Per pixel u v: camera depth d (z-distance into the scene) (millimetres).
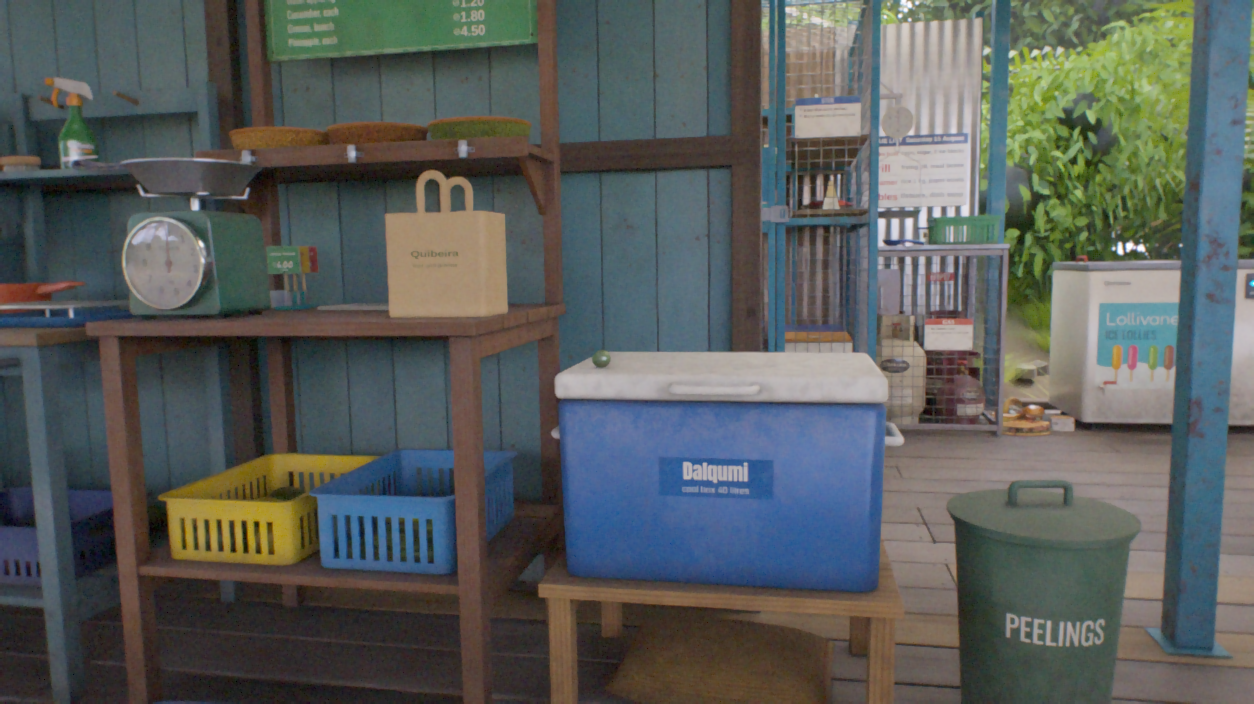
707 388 1437
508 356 2227
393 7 2017
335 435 2347
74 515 2072
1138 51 12939
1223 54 1744
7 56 2412
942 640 1958
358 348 2305
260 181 2110
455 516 1596
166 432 2452
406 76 2196
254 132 1884
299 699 1744
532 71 2133
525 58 2133
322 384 2337
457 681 1804
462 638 1544
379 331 1495
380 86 2218
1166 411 4135
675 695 1662
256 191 2100
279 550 1649
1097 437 4104
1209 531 1847
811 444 1454
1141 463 3570
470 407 1492
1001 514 1516
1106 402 4182
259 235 1751
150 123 2350
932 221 4267
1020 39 17144
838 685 1762
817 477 1459
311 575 1603
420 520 1585
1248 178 9368
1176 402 1886
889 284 4160
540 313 1837
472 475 1506
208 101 2117
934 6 19133
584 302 2173
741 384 1464
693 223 2099
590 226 2148
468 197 1671
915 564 2448
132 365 1649
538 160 1919
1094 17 16483
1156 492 3144
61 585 1706
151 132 2352
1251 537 2626
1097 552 1426
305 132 1905
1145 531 2705
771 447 1467
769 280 3544
